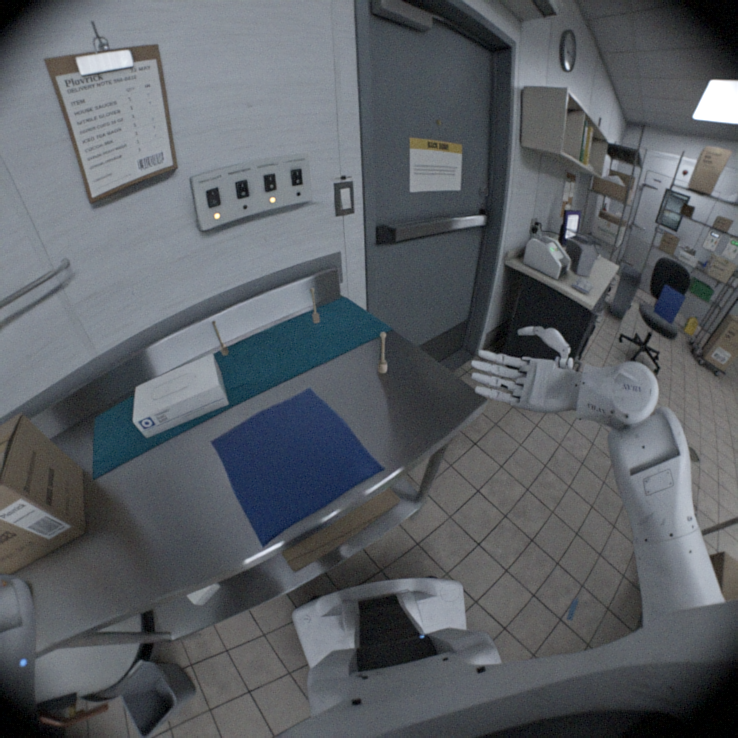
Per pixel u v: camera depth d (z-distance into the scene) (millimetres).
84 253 426
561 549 950
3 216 245
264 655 695
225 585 767
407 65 654
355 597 710
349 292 1040
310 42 415
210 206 555
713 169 1048
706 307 2216
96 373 582
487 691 58
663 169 1993
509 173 1166
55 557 276
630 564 760
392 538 1143
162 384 585
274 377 684
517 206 1390
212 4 249
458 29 591
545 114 845
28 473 257
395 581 748
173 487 457
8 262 291
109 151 324
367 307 1131
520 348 1764
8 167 212
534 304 1532
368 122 665
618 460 218
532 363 384
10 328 347
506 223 1412
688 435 1201
